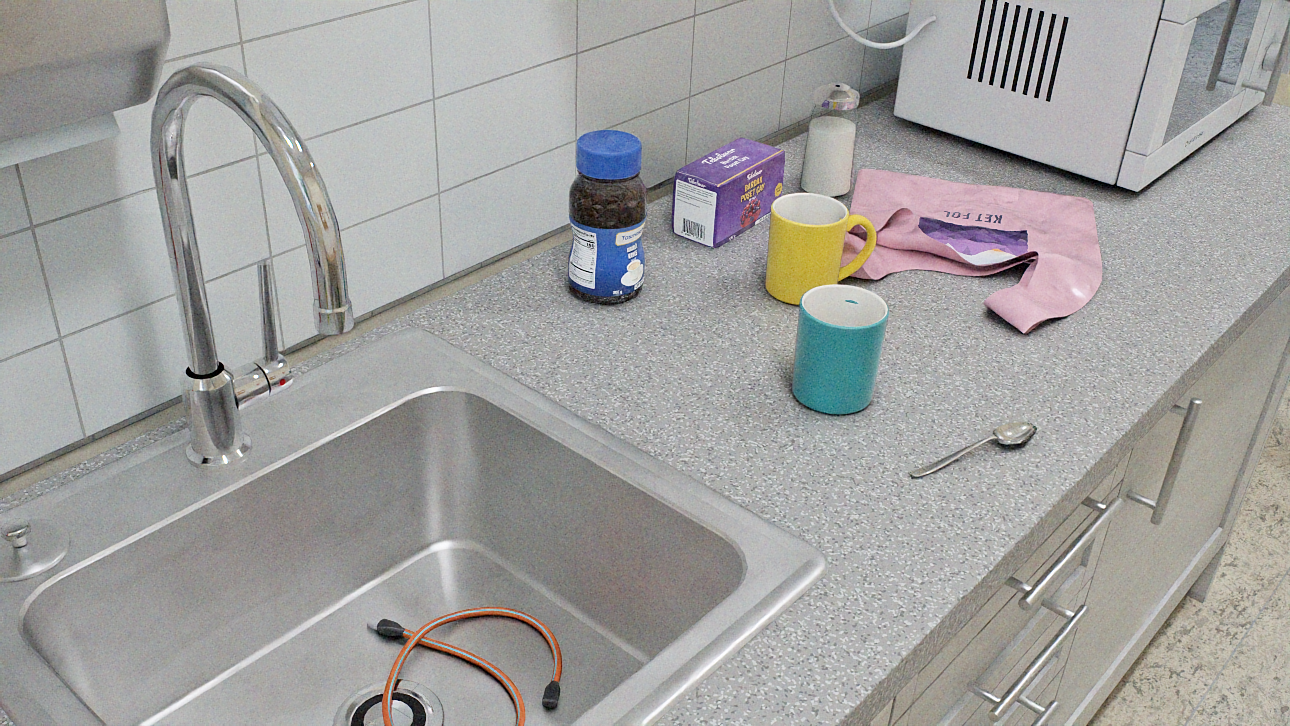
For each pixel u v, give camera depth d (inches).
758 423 44.10
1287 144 68.42
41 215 37.62
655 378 46.31
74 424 41.26
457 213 51.03
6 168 36.27
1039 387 46.75
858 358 43.29
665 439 43.08
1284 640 86.59
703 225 55.05
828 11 66.32
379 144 46.52
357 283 48.36
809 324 43.25
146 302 41.55
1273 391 77.02
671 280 52.74
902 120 69.34
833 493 40.89
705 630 35.25
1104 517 47.15
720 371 46.88
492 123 50.57
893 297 52.20
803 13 64.59
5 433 39.49
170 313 42.43
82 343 40.33
